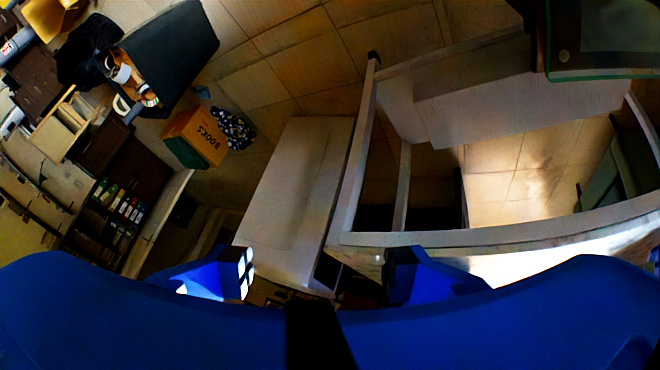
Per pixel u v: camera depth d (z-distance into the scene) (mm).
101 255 2300
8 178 1606
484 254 256
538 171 878
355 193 551
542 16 67
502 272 286
